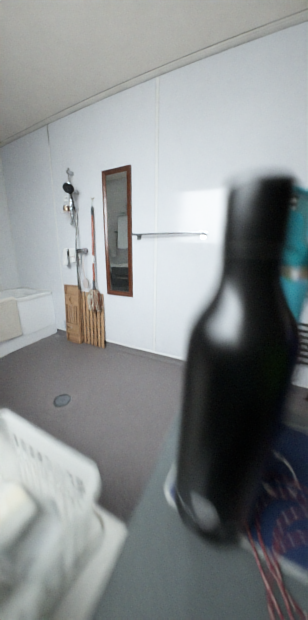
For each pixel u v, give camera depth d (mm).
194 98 1212
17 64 1164
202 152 1284
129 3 861
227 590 123
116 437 1087
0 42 1022
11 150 2069
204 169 1309
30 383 1536
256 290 93
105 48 1084
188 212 1436
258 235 87
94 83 1339
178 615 114
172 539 151
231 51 1060
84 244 1953
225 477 113
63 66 1195
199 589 124
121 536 173
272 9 864
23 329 2090
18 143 1996
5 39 1008
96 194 1740
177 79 1221
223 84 1124
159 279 1691
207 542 138
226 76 1106
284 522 155
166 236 1562
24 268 2507
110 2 857
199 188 1357
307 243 1084
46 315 2343
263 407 94
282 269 93
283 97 1022
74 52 1104
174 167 1391
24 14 893
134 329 1956
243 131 1151
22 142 1967
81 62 1171
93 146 1625
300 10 859
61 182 1878
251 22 928
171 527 158
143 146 1444
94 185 1724
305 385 1380
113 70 1235
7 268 2459
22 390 1452
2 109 1560
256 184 82
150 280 1732
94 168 1678
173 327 1755
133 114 1409
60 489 185
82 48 1081
